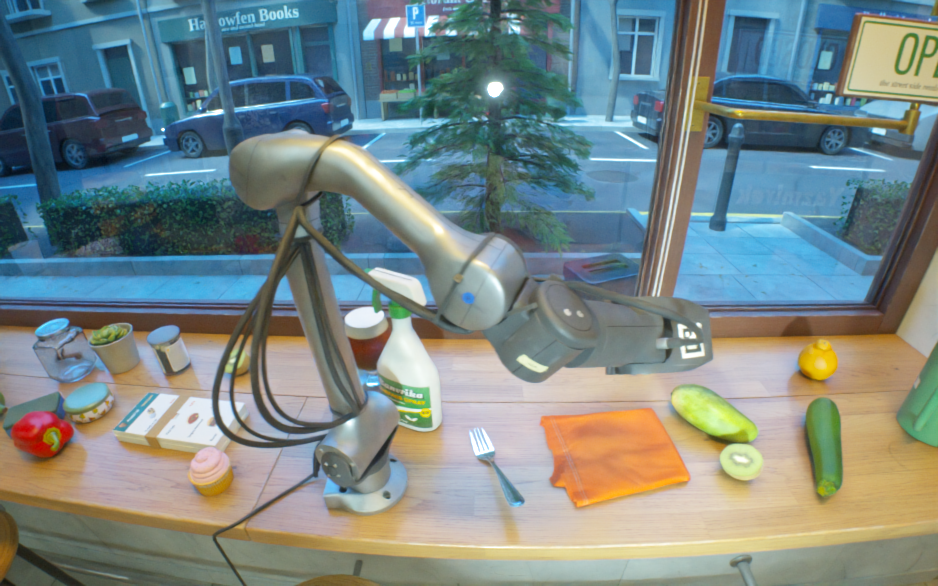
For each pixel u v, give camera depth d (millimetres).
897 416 641
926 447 585
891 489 529
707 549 505
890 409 665
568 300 356
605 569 1016
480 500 575
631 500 561
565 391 766
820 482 531
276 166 356
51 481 578
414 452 653
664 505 550
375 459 564
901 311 836
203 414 686
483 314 347
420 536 528
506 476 609
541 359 350
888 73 509
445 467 627
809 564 1004
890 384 720
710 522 521
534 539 520
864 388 717
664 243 754
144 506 552
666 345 423
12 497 565
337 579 699
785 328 871
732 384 756
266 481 604
